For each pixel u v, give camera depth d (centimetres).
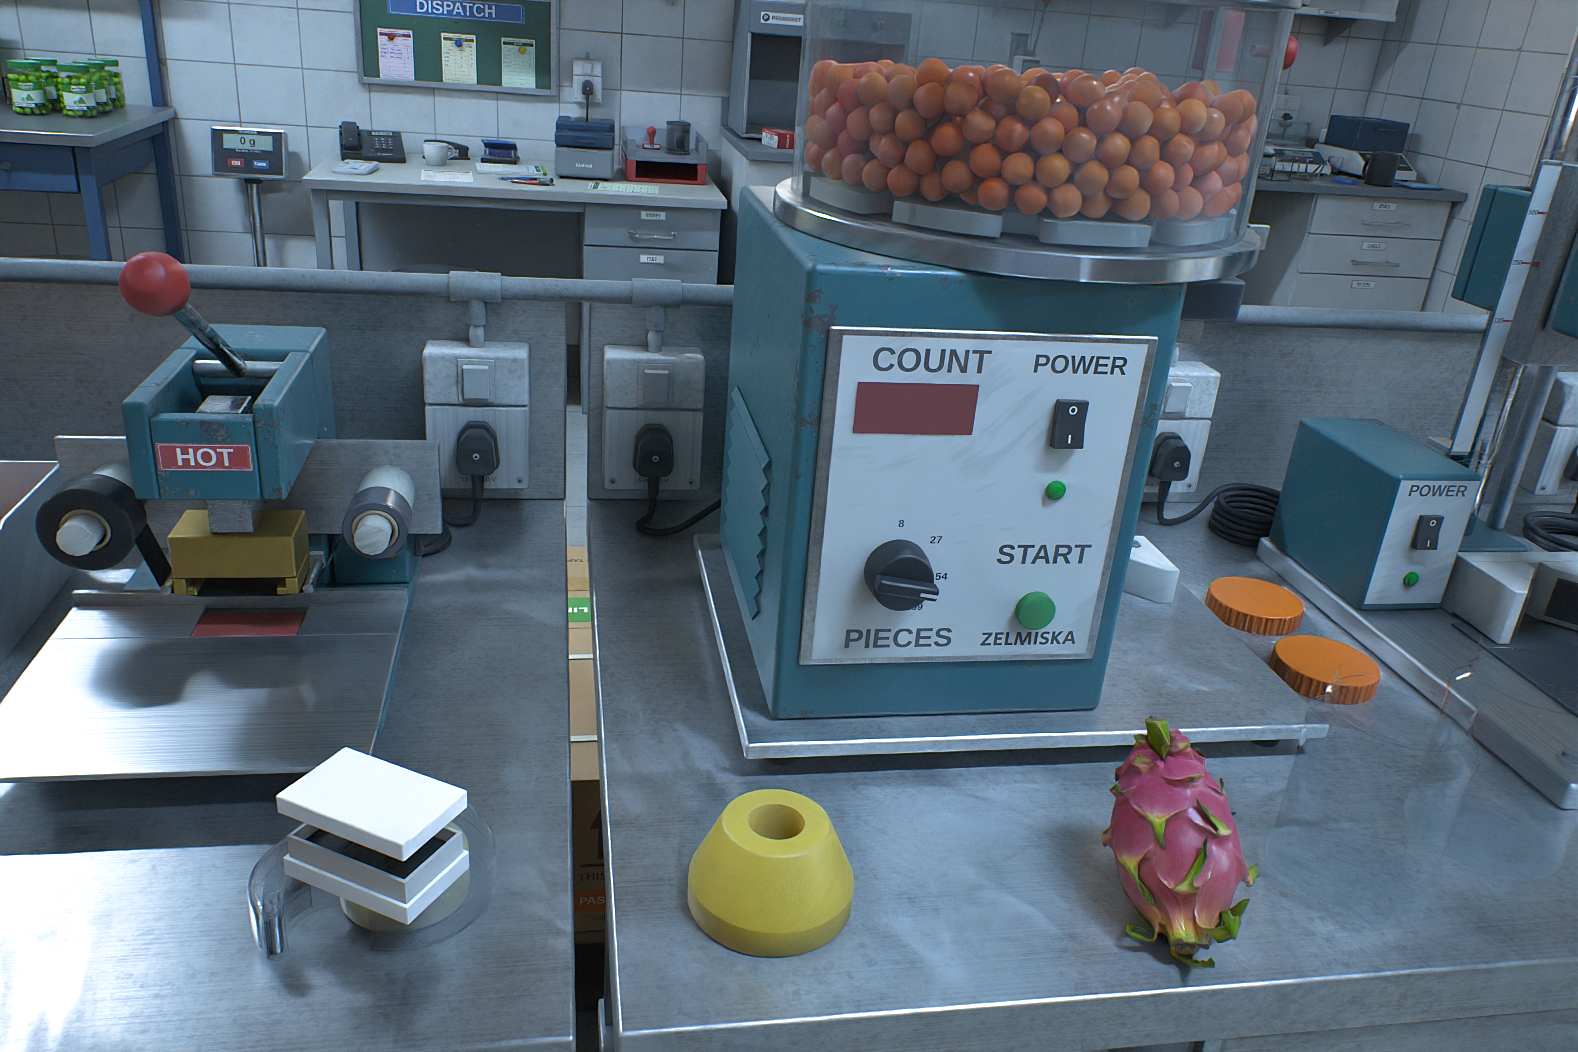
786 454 74.5
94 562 81.2
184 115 382.0
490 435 109.2
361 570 93.2
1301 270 403.4
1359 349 127.7
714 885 65.2
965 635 79.6
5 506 96.3
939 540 76.3
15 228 386.9
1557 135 99.4
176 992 59.5
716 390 117.2
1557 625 104.8
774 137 361.4
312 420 86.0
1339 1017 68.1
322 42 380.3
